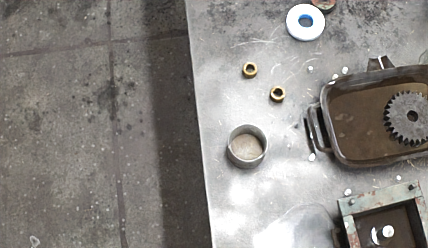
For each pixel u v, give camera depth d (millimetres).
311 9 1275
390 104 1195
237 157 1129
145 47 2198
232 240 1127
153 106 2121
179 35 2222
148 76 2159
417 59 1264
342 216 1072
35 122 2092
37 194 2004
